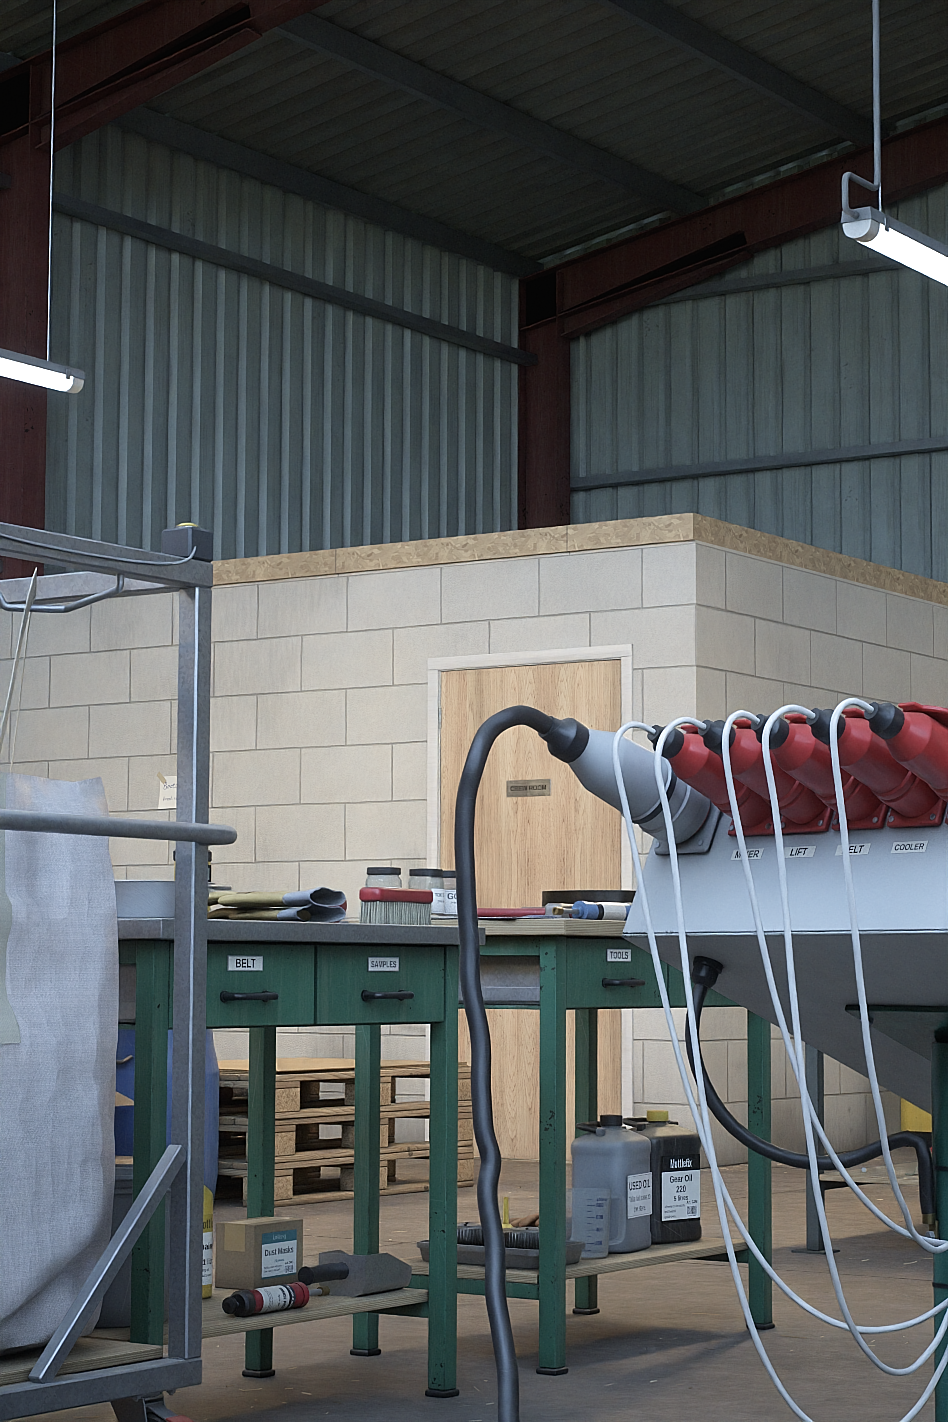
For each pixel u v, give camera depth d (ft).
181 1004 13.798
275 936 15.339
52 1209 13.117
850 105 54.462
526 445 59.584
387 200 55.644
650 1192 19.559
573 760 10.229
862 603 40.849
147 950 14.718
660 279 57.807
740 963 10.405
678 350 58.338
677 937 10.364
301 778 40.193
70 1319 13.008
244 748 40.834
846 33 51.331
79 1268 13.403
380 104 51.113
